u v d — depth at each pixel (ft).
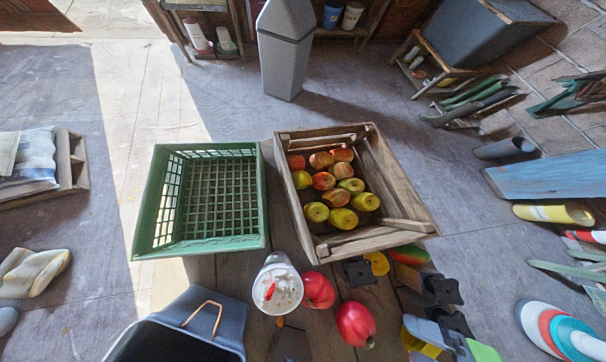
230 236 1.224
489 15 3.630
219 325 0.834
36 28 5.269
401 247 1.179
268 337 1.043
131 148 4.121
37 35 5.474
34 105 4.382
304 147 1.471
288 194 1.097
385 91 5.827
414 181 4.433
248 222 1.314
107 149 4.056
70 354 2.609
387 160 1.095
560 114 3.821
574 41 3.507
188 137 4.389
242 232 1.256
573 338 2.840
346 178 1.335
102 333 2.736
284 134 1.043
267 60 3.970
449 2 4.289
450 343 0.703
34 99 4.452
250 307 1.097
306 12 3.138
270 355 1.010
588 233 3.528
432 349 0.943
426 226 0.878
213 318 0.863
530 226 4.187
